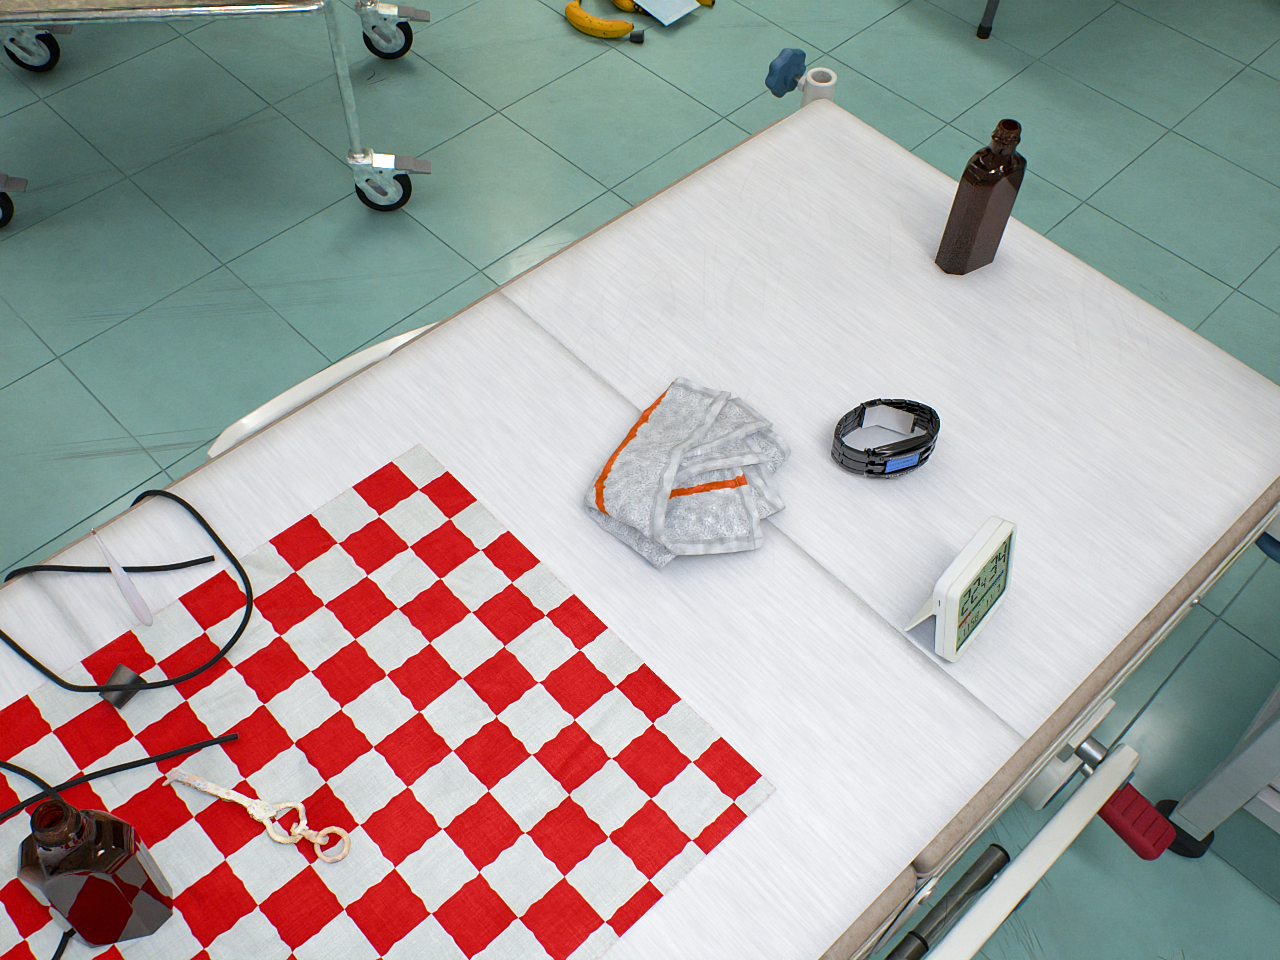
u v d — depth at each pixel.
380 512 0.954
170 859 0.787
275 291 1.911
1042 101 2.263
